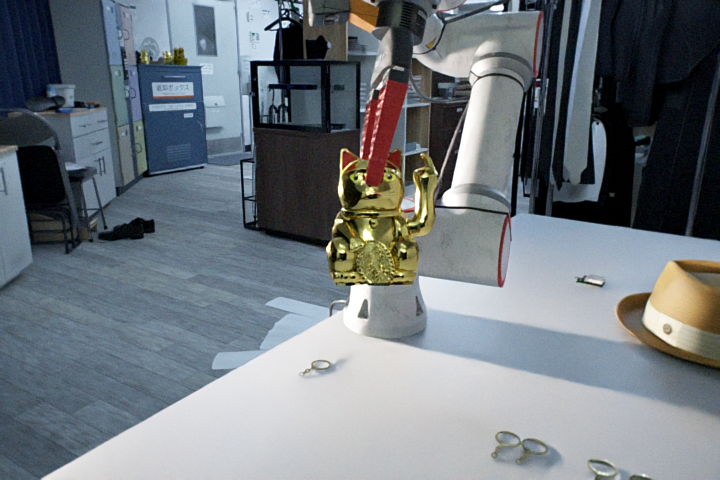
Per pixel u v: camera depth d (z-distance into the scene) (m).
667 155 2.607
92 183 4.347
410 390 0.780
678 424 0.721
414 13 0.604
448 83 5.677
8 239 2.995
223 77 7.639
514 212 2.673
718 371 0.850
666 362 0.870
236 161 7.276
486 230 0.855
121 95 5.237
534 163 2.439
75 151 4.028
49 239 3.861
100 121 4.518
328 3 0.597
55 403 2.009
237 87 7.874
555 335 0.949
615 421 0.722
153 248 3.713
